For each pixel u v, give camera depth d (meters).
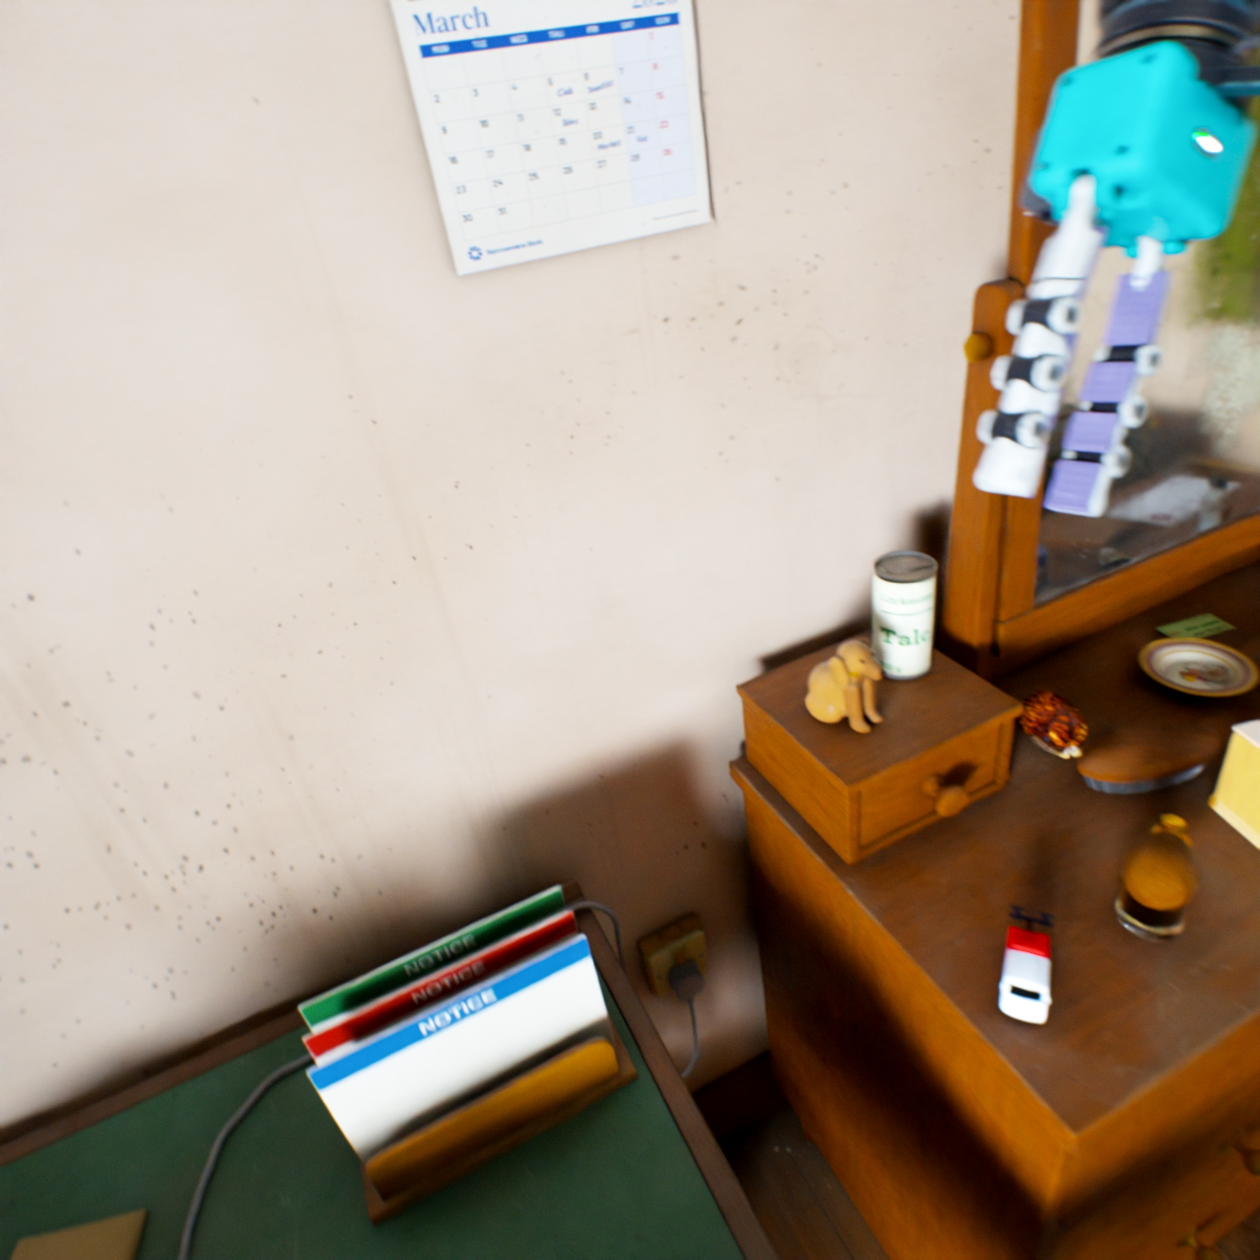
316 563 0.655
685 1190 0.624
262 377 0.583
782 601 0.885
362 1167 0.662
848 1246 1.176
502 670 0.772
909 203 0.742
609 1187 0.633
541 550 0.735
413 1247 0.617
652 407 0.721
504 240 0.604
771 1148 1.297
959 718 0.761
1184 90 0.332
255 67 0.509
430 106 0.550
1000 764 0.802
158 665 0.638
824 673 0.768
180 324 0.550
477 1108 0.635
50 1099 0.766
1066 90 0.357
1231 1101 0.745
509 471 0.690
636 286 0.668
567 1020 0.671
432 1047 0.617
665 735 0.897
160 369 0.556
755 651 0.900
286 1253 0.626
